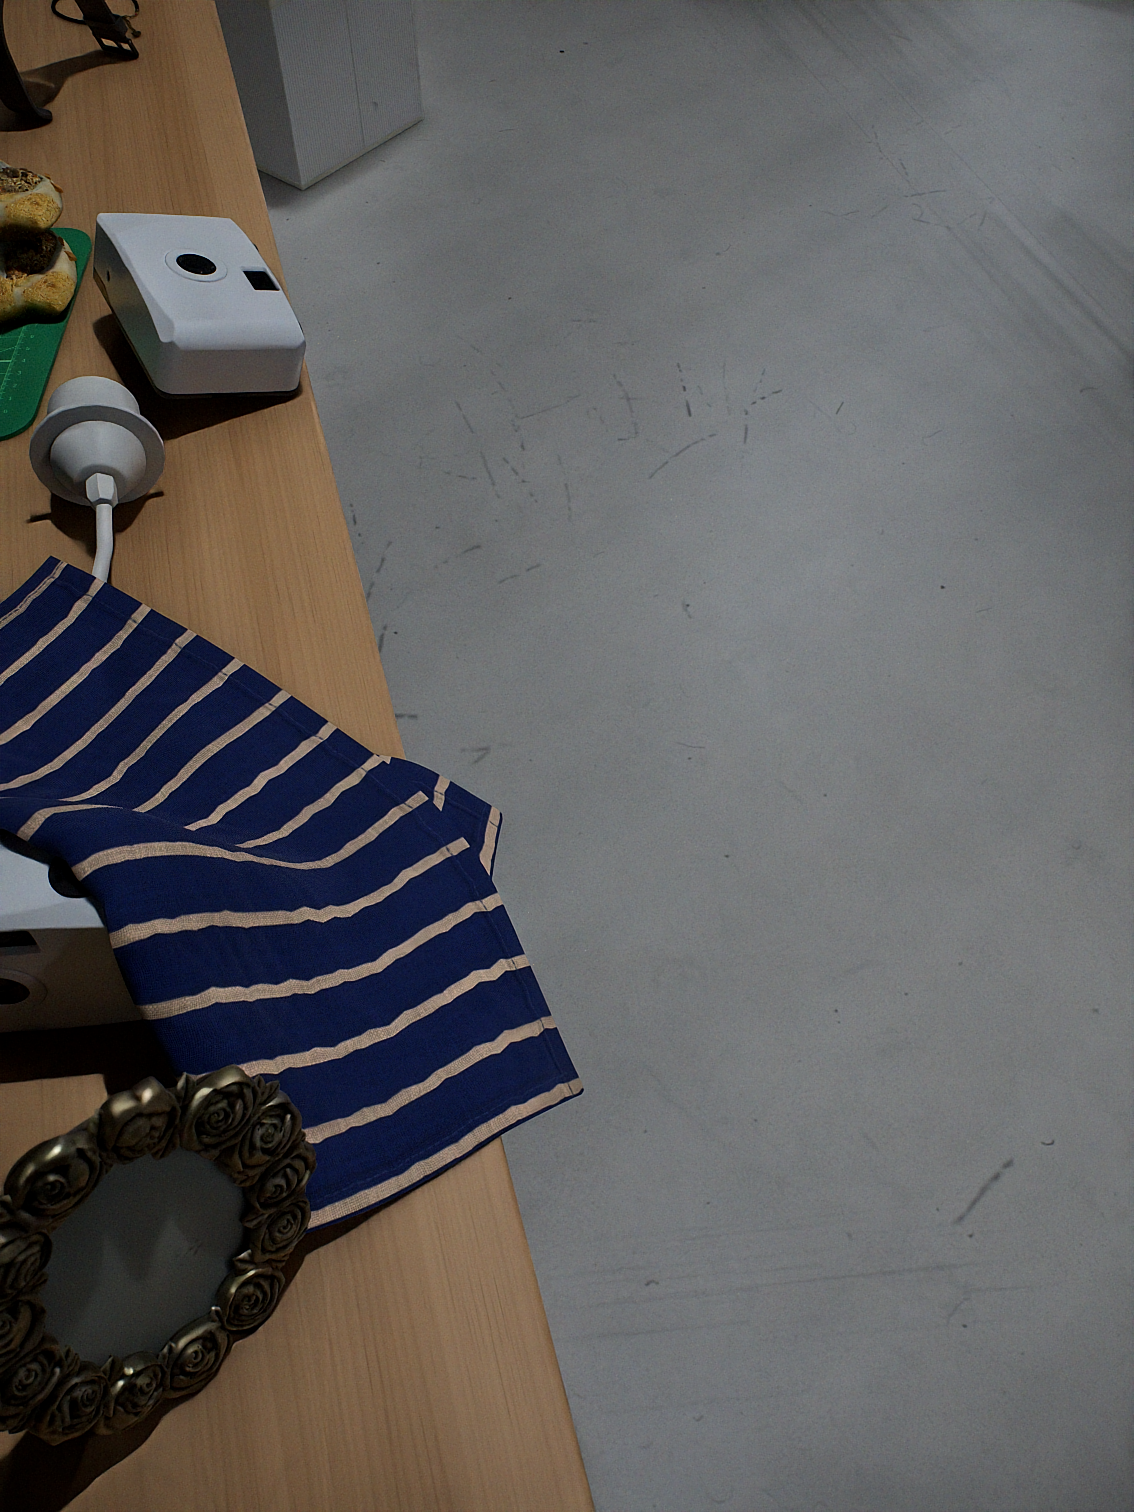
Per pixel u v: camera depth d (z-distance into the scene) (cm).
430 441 200.0
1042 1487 115.6
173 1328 37.0
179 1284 36.4
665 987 144.8
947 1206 130.3
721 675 171.7
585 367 210.5
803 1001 143.7
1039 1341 122.8
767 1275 126.5
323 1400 37.7
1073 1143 134.1
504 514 190.2
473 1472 36.6
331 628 55.6
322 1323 38.9
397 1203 41.0
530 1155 133.7
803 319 217.8
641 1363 121.8
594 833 157.1
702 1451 117.4
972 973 145.6
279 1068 40.8
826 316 218.2
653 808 159.2
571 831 157.3
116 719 52.2
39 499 60.5
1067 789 160.5
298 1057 41.9
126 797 49.7
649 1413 119.3
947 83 264.7
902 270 226.0
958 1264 127.0
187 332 59.4
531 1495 36.2
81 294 70.1
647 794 160.4
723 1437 118.1
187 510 60.0
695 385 207.6
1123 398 205.0
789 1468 116.6
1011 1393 120.1
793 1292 125.5
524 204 239.1
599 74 267.8
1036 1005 143.3
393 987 45.1
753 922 149.7
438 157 249.0
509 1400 37.7
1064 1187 131.4
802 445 198.9
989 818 158.0
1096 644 174.5
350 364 211.4
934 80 265.4
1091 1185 131.5
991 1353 122.2
